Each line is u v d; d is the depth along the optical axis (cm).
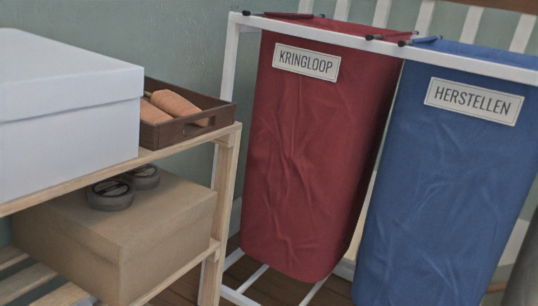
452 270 85.3
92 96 49.4
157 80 84.9
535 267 81.5
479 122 75.8
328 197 95.9
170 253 73.9
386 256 91.5
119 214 69.3
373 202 91.9
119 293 65.4
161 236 69.5
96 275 67.1
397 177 86.2
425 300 90.0
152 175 78.0
